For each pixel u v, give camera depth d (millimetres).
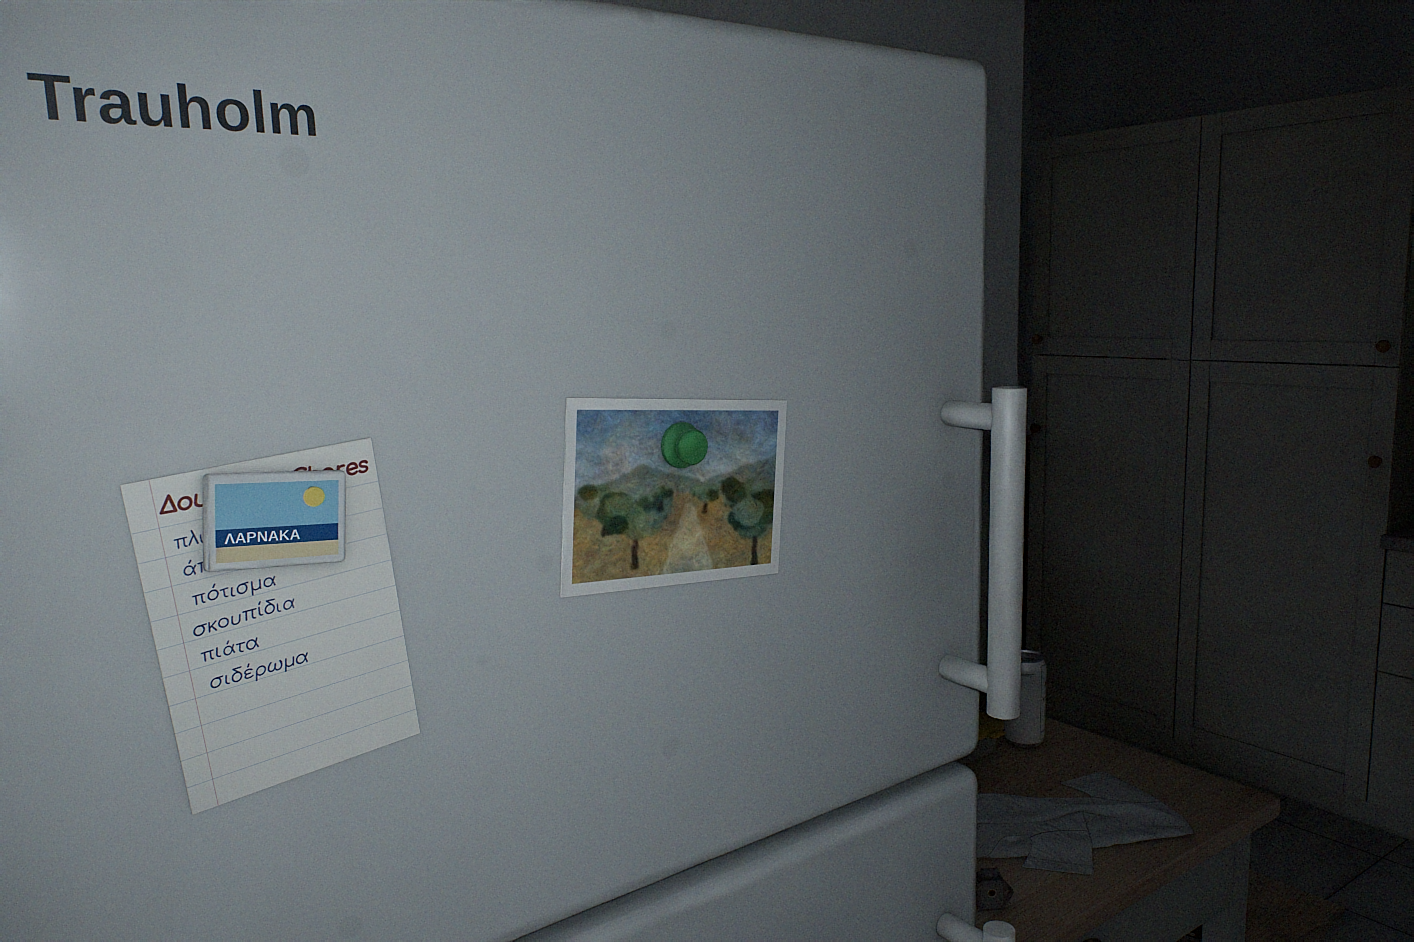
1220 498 3439
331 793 517
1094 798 1612
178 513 462
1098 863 1436
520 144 537
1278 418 3265
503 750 570
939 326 732
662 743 633
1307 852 3116
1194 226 3392
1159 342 3531
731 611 652
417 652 535
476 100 521
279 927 510
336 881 524
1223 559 3455
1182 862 1451
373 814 531
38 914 449
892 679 745
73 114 424
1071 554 3905
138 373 448
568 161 553
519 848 583
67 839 452
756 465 649
